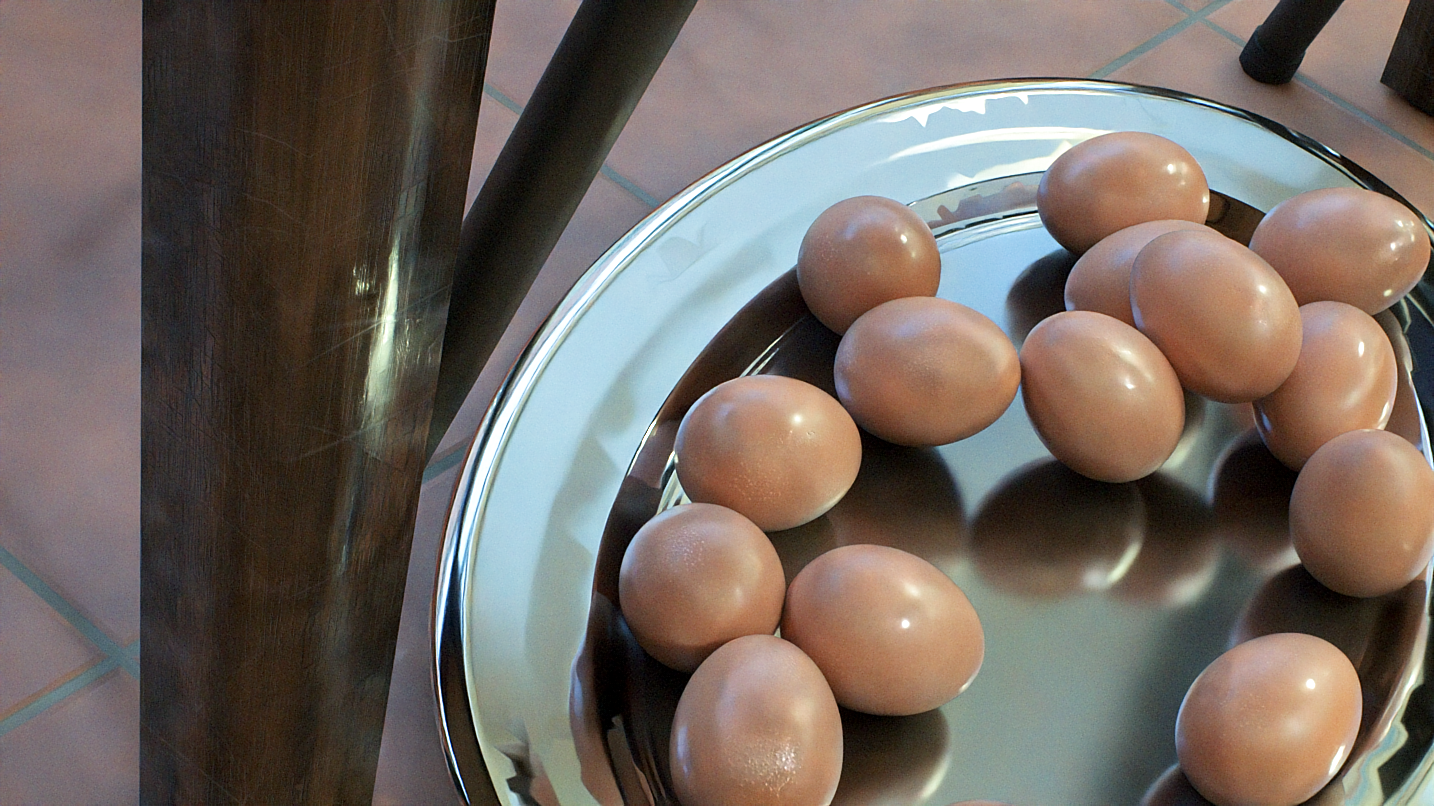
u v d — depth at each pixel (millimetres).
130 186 814
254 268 469
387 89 450
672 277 808
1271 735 685
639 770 683
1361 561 752
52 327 764
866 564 687
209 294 482
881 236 786
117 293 779
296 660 536
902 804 694
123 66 856
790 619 690
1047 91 910
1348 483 743
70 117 833
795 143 861
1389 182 943
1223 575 779
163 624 549
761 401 728
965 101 897
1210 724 691
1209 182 903
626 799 666
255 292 472
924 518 773
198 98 457
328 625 538
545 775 661
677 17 484
